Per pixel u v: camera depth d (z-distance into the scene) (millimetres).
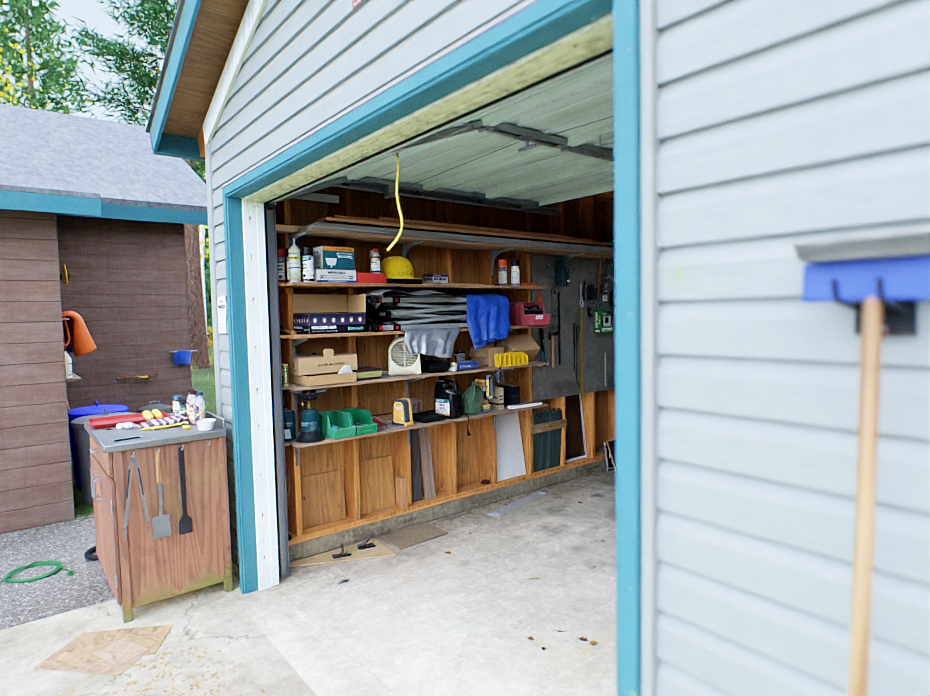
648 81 1084
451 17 1553
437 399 4089
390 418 4044
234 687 2360
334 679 2402
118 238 6755
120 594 2861
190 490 3060
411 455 4216
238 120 2900
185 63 3032
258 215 3115
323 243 3777
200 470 3087
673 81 1077
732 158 987
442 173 3468
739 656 1029
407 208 4171
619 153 1128
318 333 3364
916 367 813
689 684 1110
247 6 2672
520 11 1312
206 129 3266
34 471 4222
